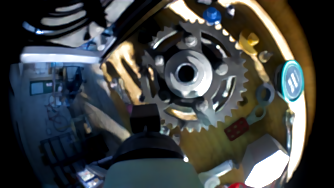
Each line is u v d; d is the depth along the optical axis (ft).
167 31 0.589
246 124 0.605
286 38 0.347
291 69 0.298
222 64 0.452
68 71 9.896
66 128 8.994
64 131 9.019
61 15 0.844
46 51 0.581
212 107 0.522
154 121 0.337
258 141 0.536
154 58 0.614
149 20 0.797
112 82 1.038
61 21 0.830
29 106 5.347
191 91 0.557
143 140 0.246
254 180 0.347
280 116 0.457
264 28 0.456
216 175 0.622
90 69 6.634
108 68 1.233
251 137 0.599
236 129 0.645
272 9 0.310
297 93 0.275
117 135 5.831
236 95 0.458
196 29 0.512
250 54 0.547
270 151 0.349
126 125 1.179
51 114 8.273
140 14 0.981
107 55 1.229
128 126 1.165
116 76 1.171
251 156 0.472
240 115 0.647
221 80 0.510
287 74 0.325
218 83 0.497
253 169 0.371
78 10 1.000
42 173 2.999
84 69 7.185
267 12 0.399
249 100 0.607
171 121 0.638
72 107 9.971
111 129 6.046
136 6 1.622
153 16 0.877
